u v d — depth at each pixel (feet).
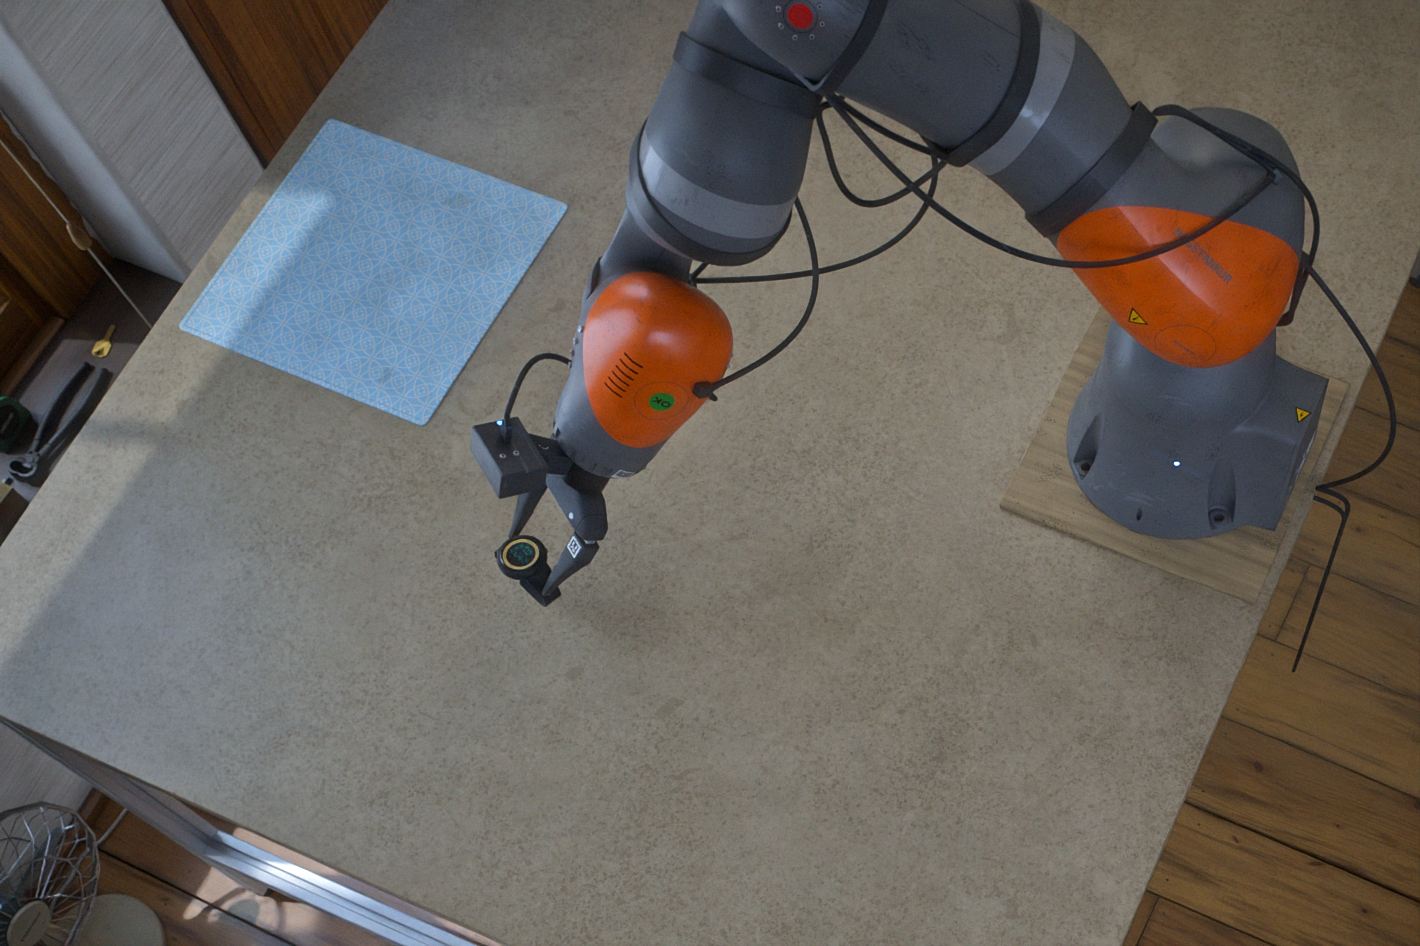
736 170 4.436
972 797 5.647
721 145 4.400
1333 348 6.208
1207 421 5.428
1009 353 6.193
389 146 6.483
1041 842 5.599
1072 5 6.719
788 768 5.677
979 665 5.798
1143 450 5.617
